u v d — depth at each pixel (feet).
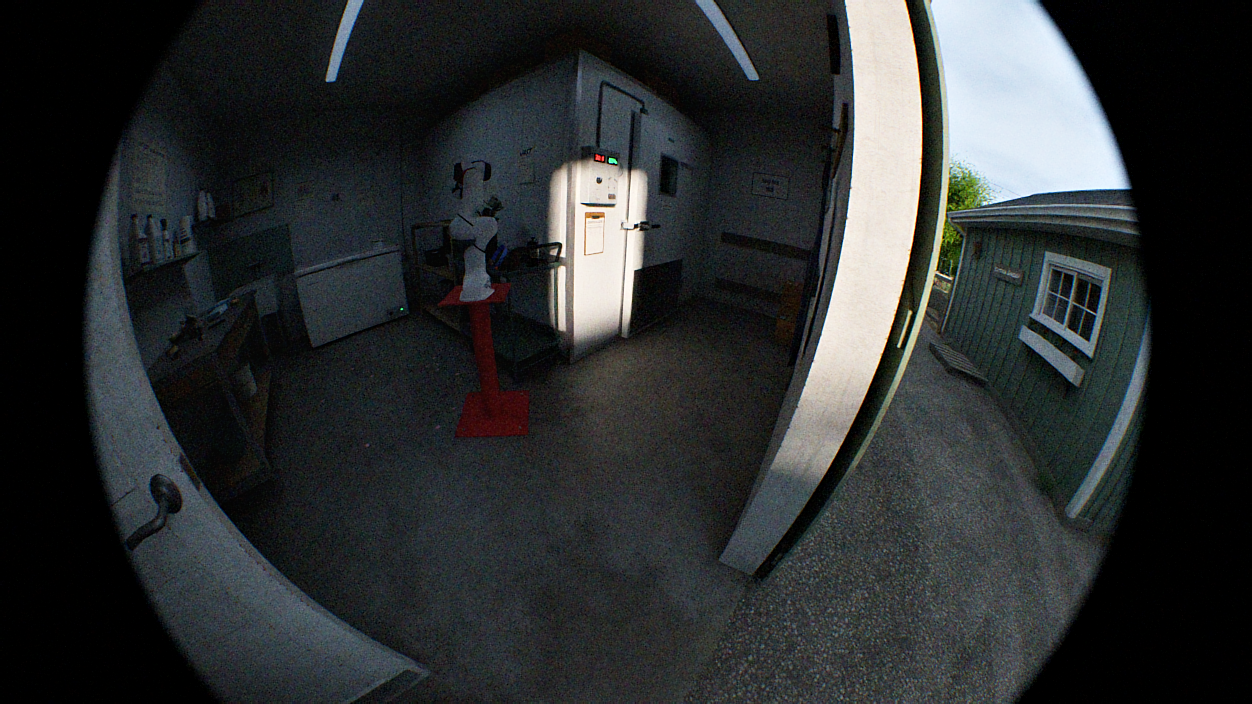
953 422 5.444
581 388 7.110
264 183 5.108
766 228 11.683
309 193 6.960
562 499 4.300
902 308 1.661
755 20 3.975
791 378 5.948
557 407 6.399
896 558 2.707
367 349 7.914
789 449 2.414
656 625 2.594
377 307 9.256
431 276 12.564
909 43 0.767
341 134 7.109
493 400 5.708
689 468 5.005
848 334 1.872
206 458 1.882
